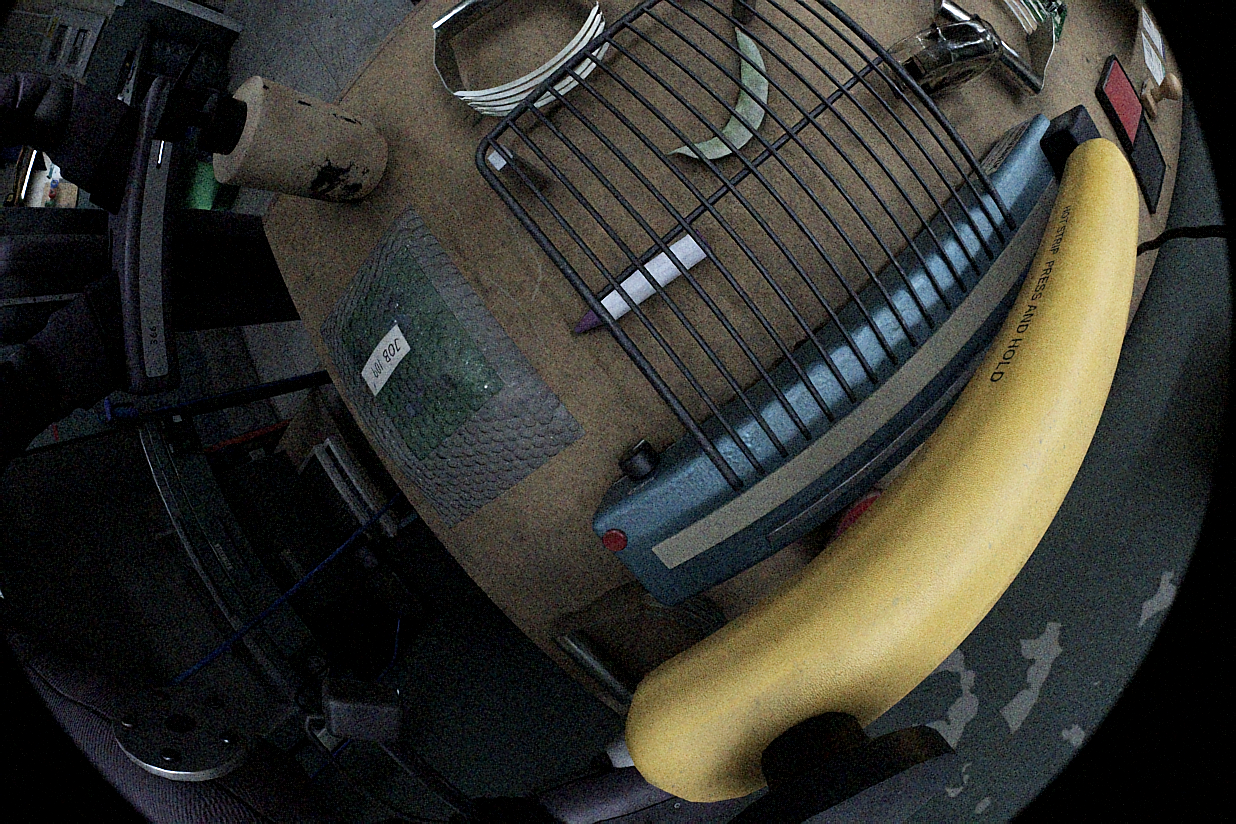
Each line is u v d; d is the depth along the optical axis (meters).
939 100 0.173
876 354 0.160
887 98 0.187
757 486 0.178
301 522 0.994
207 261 0.587
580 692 0.364
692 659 0.080
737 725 0.054
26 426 0.111
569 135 0.254
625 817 0.070
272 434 1.464
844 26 0.188
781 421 0.176
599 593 0.276
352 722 0.067
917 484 0.074
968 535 0.052
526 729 0.329
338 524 1.271
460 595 0.623
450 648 0.717
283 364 1.595
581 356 0.264
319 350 0.340
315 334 0.341
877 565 0.065
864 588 0.062
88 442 0.460
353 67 1.357
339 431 1.282
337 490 1.260
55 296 0.243
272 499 0.957
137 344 0.285
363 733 0.067
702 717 0.059
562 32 0.248
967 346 0.142
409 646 0.863
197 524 0.608
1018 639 0.082
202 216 0.568
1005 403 0.063
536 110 0.195
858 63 0.190
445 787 0.069
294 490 1.049
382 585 0.655
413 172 0.292
